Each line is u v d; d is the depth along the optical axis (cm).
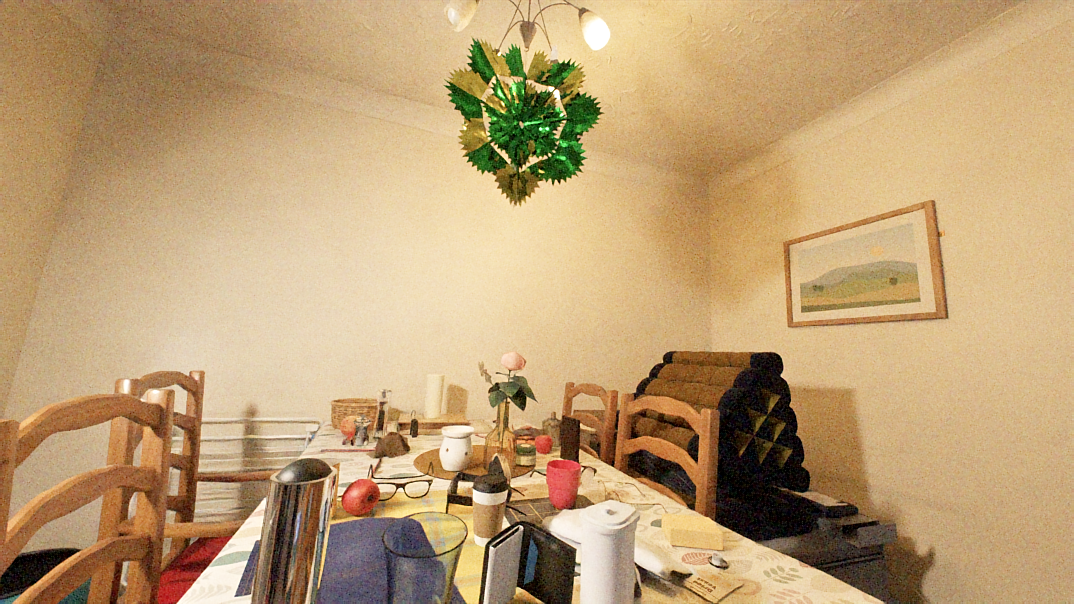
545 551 48.8
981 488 126.2
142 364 145.7
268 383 159.1
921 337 145.1
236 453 152.3
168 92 160.0
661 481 133.4
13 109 123.9
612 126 199.4
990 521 123.6
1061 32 119.9
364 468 100.6
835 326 175.0
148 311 148.4
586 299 217.8
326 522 33.8
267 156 169.9
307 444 161.2
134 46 156.4
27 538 48.0
